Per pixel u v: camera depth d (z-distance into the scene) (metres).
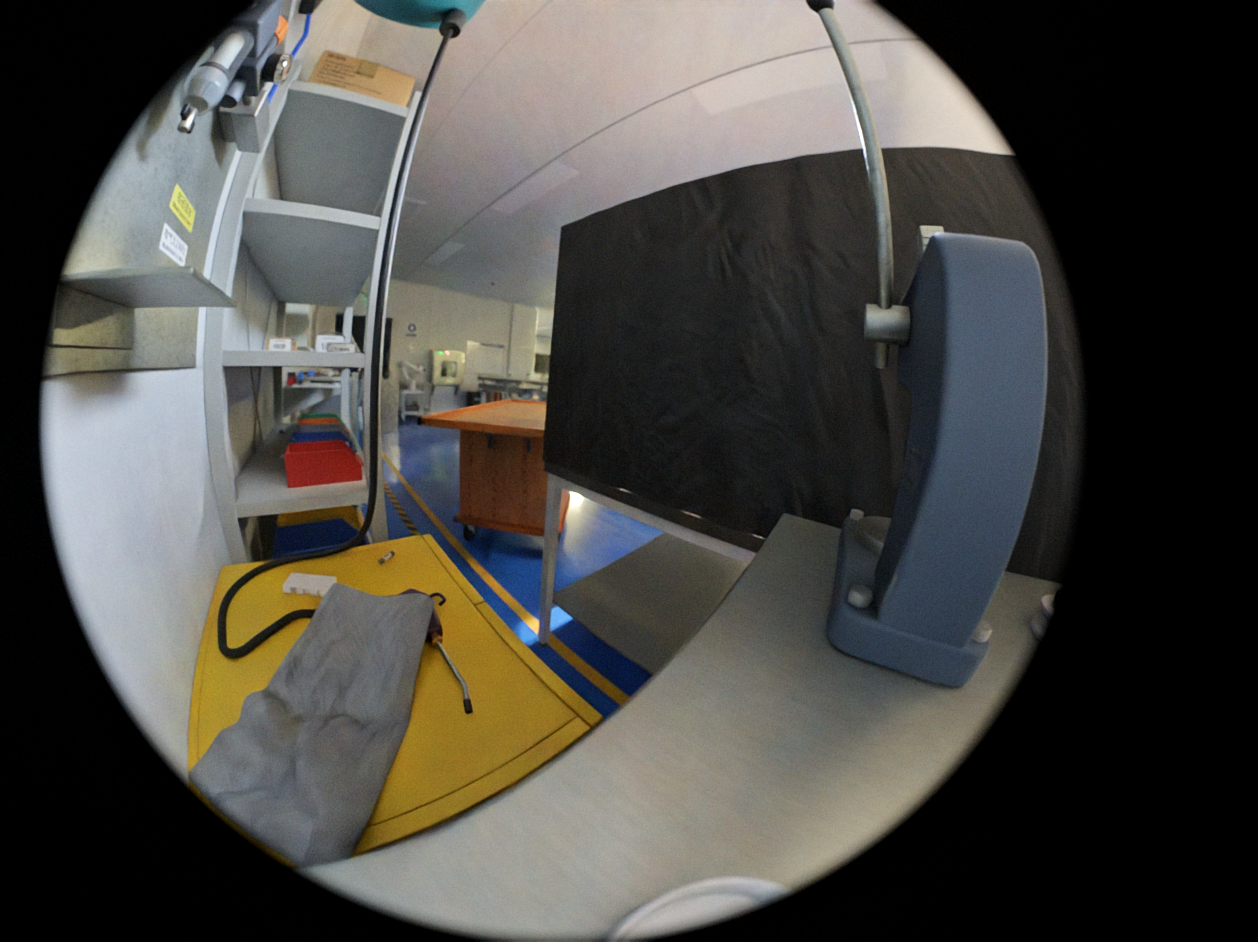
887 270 0.164
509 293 6.988
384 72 0.441
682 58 1.042
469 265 5.104
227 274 0.334
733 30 0.758
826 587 0.200
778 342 0.464
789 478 0.458
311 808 0.088
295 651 0.239
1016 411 0.064
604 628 0.892
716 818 0.057
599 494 0.802
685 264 0.579
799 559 0.249
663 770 0.082
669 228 0.595
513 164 2.296
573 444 0.841
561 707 0.263
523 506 1.632
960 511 0.088
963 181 0.173
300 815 0.078
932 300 0.110
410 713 0.223
